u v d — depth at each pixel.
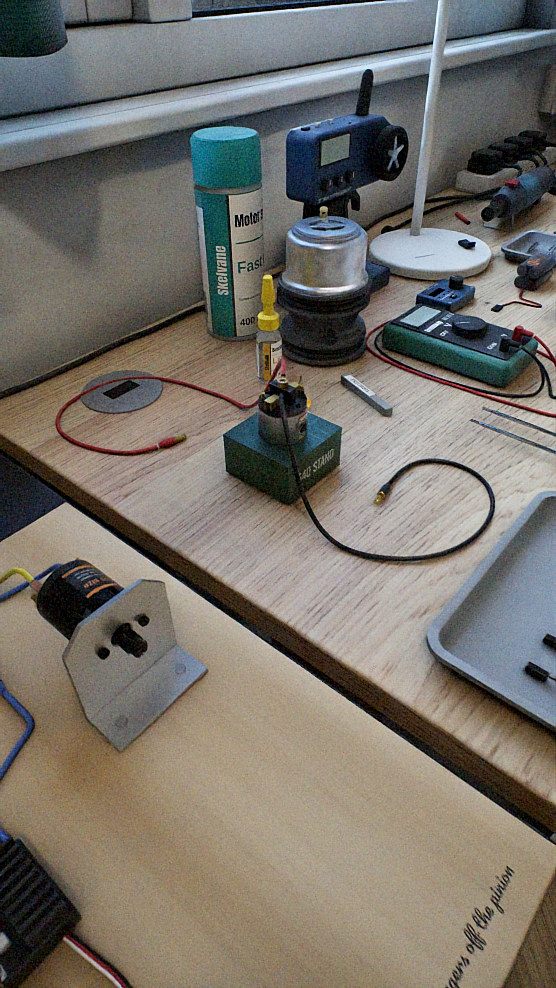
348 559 0.423
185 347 0.656
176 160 0.657
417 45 0.973
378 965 0.240
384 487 0.469
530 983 0.840
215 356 0.640
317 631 0.378
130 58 0.626
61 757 0.305
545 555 0.420
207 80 0.706
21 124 0.541
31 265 0.582
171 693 0.327
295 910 0.255
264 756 0.304
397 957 0.242
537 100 1.258
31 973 0.240
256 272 0.628
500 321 0.694
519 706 0.320
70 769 0.300
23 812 0.285
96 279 0.642
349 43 0.854
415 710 0.339
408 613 0.388
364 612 0.389
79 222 0.601
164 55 0.653
